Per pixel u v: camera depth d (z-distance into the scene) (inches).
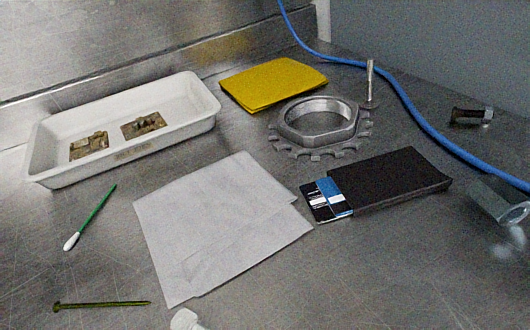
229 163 14.90
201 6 21.66
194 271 11.05
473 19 16.32
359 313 9.15
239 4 22.68
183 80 21.62
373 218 11.59
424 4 18.36
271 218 12.28
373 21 22.29
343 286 9.84
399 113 16.24
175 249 11.86
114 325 10.13
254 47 24.20
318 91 19.36
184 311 9.85
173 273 11.17
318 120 16.99
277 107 18.72
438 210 11.37
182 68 22.64
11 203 15.94
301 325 9.17
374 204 11.62
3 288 12.00
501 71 16.13
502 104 16.74
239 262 11.02
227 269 10.89
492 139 13.67
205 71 23.48
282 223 12.00
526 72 15.19
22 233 14.13
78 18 19.06
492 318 8.51
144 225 13.13
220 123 18.43
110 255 12.33
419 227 10.98
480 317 8.57
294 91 19.19
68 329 10.30
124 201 14.62
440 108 15.98
